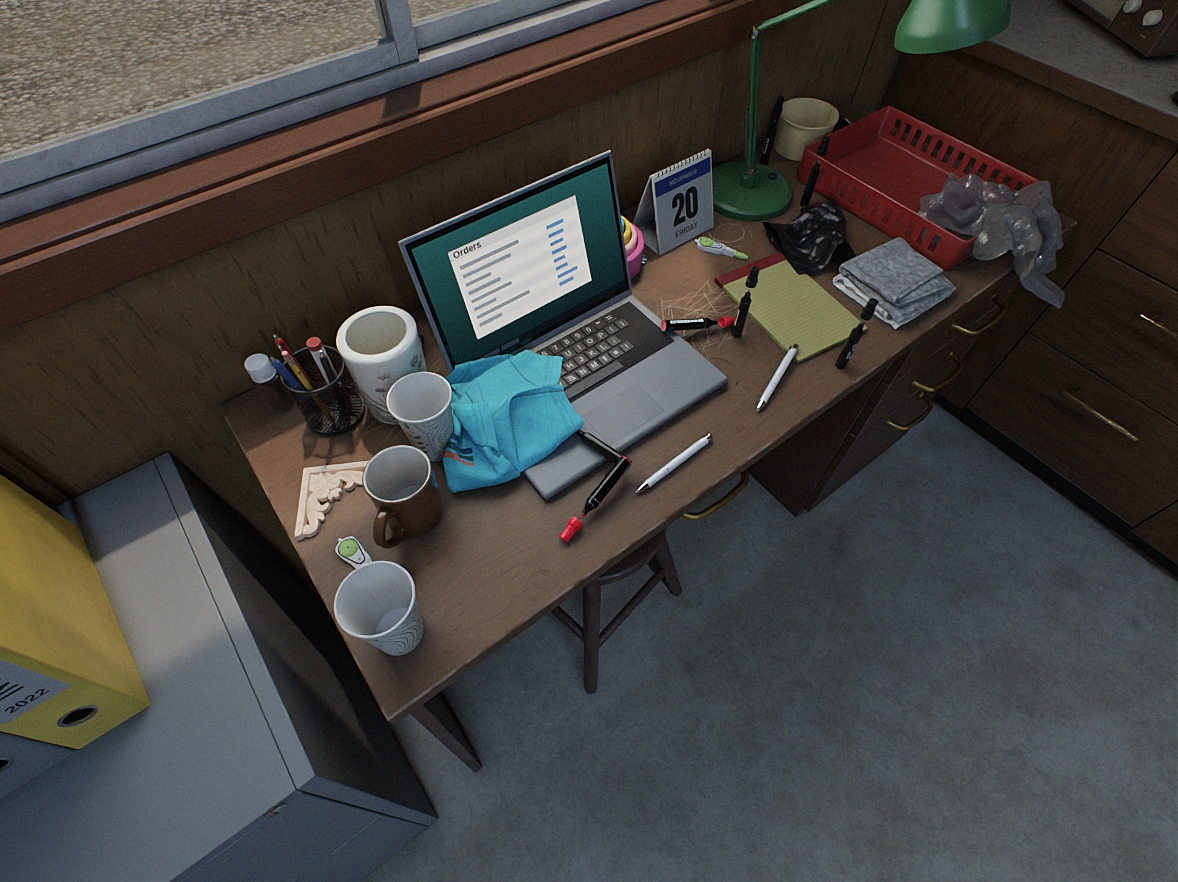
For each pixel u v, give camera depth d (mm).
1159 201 1153
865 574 1544
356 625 656
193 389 864
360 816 881
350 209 829
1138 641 1450
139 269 705
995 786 1282
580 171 853
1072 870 1201
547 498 804
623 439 847
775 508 1648
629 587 1525
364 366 769
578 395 890
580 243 906
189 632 754
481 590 742
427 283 797
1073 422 1487
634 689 1390
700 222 1106
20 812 647
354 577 644
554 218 862
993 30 796
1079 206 1260
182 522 838
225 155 734
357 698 1176
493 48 865
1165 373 1283
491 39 855
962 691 1387
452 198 916
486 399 863
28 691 576
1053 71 1168
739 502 1659
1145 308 1254
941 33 804
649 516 798
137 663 733
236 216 731
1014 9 1307
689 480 829
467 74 844
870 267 1020
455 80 835
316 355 790
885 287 989
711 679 1402
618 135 1034
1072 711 1364
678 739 1332
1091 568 1553
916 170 1227
